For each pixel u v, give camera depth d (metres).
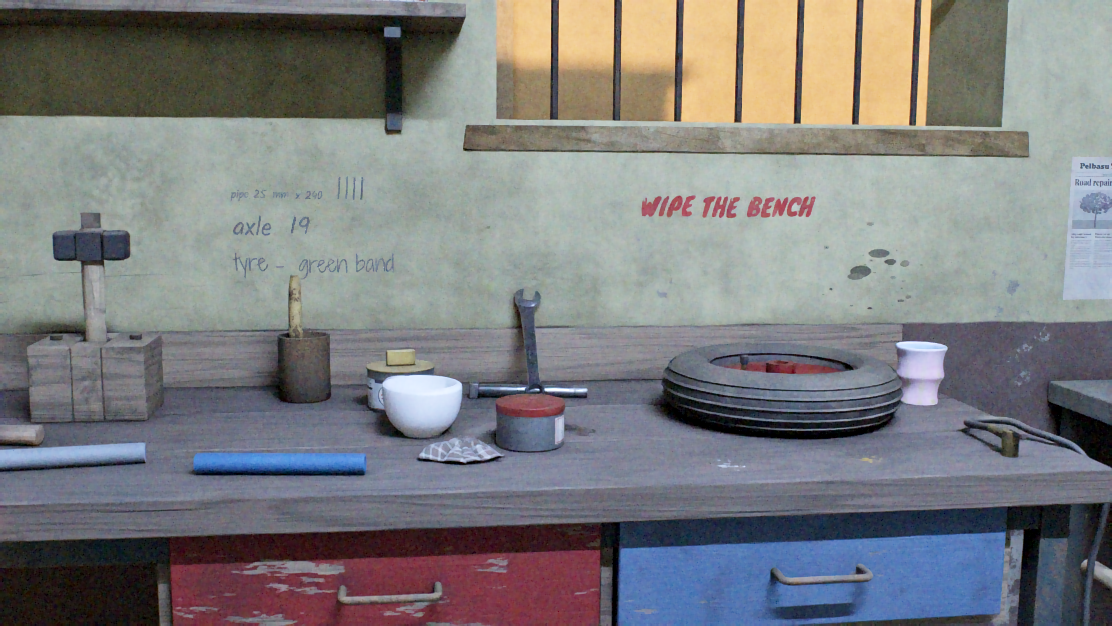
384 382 1.505
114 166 1.765
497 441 1.449
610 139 1.863
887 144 1.929
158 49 1.750
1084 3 1.946
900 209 1.951
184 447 1.430
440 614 1.302
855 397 1.490
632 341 1.893
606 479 1.304
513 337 1.865
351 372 1.836
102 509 1.203
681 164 1.888
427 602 1.298
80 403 1.555
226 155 1.786
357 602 1.245
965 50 2.081
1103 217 2.004
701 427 1.565
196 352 1.798
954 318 1.993
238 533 1.227
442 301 1.865
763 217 1.920
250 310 1.824
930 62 2.222
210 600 1.263
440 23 1.679
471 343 1.857
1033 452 1.439
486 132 1.836
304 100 1.791
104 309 1.597
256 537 1.261
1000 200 1.974
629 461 1.383
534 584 1.313
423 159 1.829
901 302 1.975
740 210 1.913
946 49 2.155
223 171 1.789
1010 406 2.031
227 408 1.658
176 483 1.270
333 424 1.564
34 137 1.743
